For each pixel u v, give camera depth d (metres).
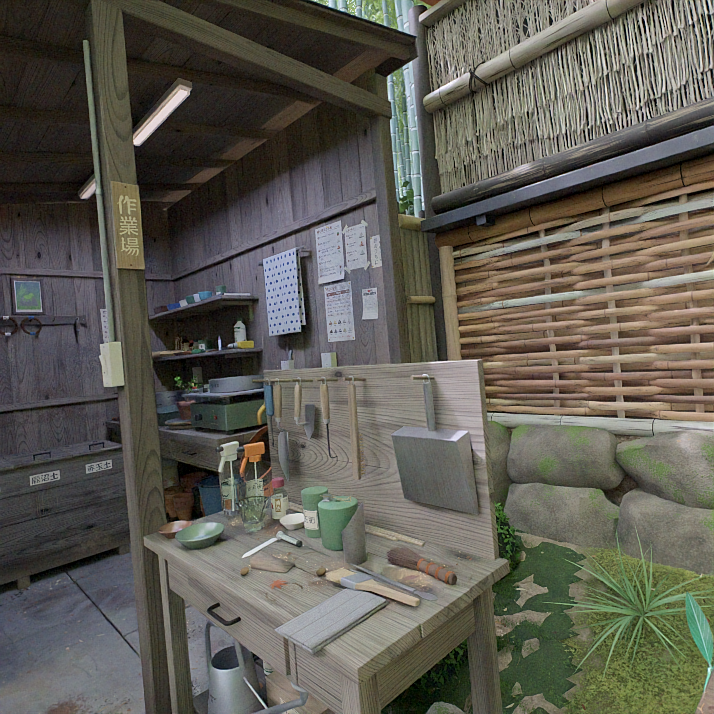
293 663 0.873
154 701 1.323
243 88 2.210
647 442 1.622
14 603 2.544
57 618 2.348
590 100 1.845
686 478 1.518
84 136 2.470
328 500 1.173
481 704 0.990
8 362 3.166
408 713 1.517
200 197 3.524
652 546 1.571
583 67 1.824
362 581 0.922
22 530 2.727
